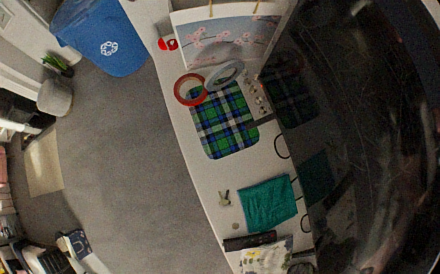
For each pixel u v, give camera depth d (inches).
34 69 35.19
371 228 5.13
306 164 12.70
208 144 18.02
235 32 13.76
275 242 15.30
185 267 42.76
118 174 47.92
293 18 7.43
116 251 42.95
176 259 43.31
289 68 10.49
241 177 17.55
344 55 5.34
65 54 46.91
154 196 46.98
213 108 18.65
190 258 43.47
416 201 2.09
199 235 45.02
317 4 5.13
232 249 15.37
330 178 9.52
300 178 14.53
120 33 34.53
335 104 7.33
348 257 7.06
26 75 30.28
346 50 5.07
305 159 12.66
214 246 44.35
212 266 42.93
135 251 43.38
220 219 16.79
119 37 35.34
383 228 4.07
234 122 18.40
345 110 6.68
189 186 47.59
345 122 6.93
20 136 49.68
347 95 6.19
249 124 17.93
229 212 16.92
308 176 12.82
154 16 19.24
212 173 17.63
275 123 18.49
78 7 20.73
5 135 42.94
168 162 48.71
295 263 15.45
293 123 12.95
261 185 16.73
